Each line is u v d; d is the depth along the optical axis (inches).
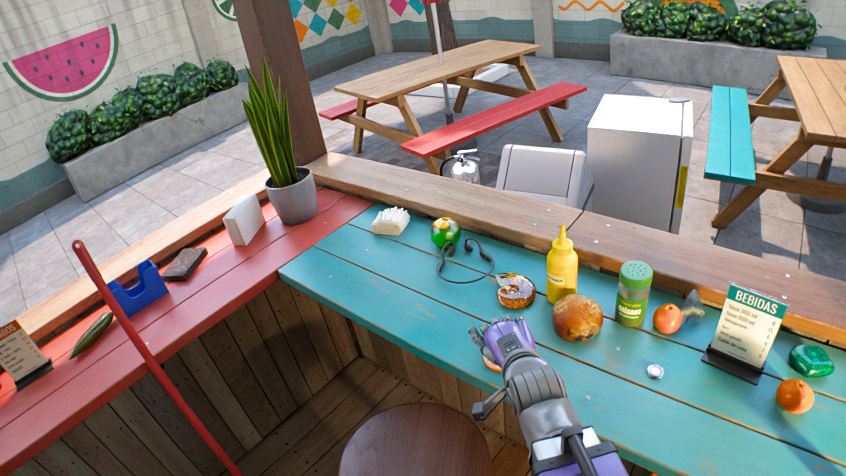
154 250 52.35
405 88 127.69
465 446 36.82
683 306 32.45
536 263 42.17
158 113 204.38
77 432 48.45
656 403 27.72
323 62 297.87
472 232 49.08
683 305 32.45
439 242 45.10
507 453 65.25
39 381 38.03
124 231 152.93
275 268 48.41
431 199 51.23
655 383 29.03
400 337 37.22
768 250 90.36
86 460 49.88
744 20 156.89
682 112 77.97
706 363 29.31
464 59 147.08
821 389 25.06
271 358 70.77
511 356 26.59
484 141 162.77
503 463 63.97
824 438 22.42
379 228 50.30
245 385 68.02
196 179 181.90
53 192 193.72
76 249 33.77
